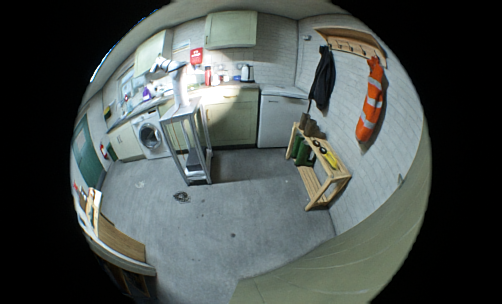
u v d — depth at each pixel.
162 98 1.047
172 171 1.463
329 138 1.106
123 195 1.050
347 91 0.666
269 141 1.694
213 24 0.562
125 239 0.428
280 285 0.310
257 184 1.391
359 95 0.541
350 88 0.612
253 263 0.811
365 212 0.591
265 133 1.593
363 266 0.085
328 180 0.806
